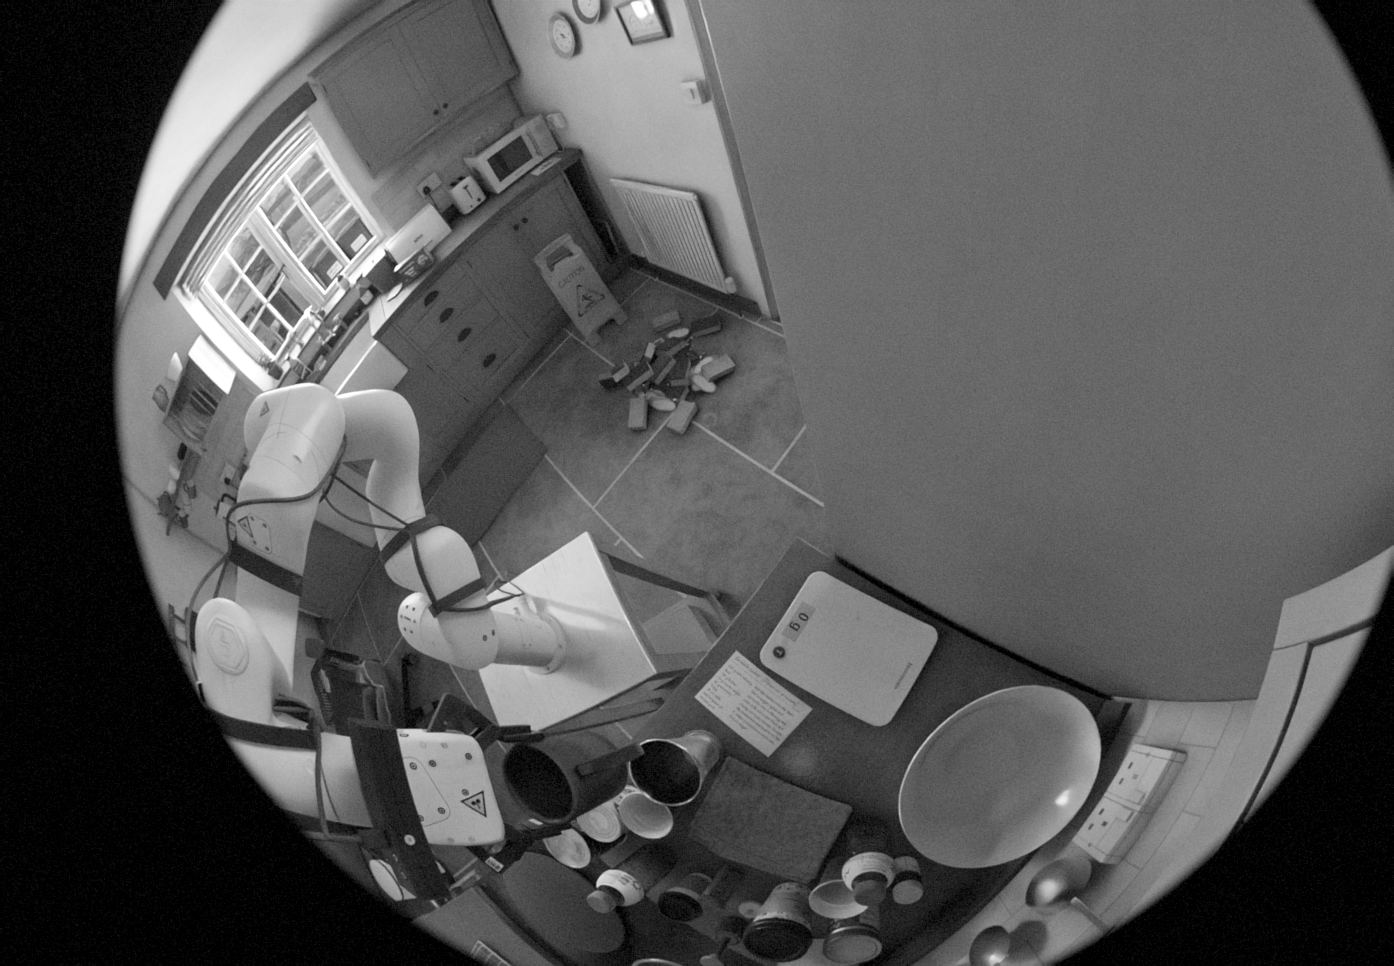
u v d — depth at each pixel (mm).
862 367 171
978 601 341
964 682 445
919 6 56
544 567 690
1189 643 135
